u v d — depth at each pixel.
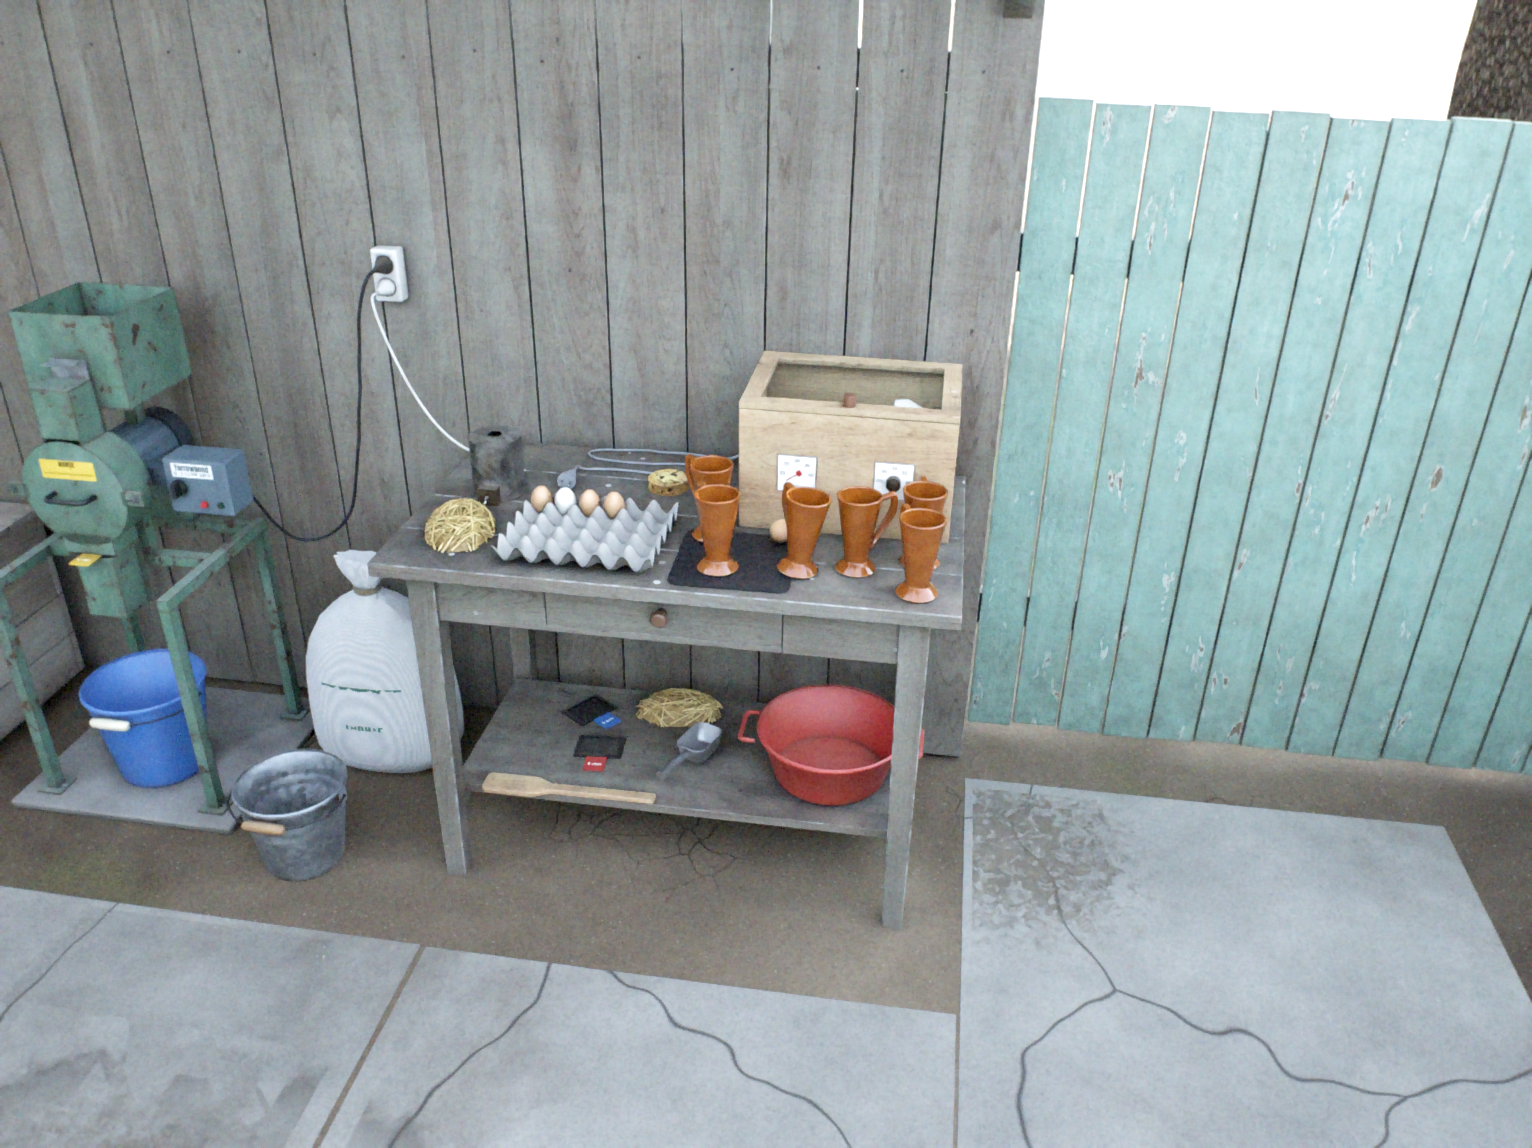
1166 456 2.673
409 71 2.367
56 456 2.421
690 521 2.362
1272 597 2.795
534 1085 2.114
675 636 2.224
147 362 2.479
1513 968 2.393
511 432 2.419
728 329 2.524
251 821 2.430
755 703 2.810
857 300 2.455
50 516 2.494
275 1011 2.241
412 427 2.738
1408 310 2.451
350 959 2.358
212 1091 2.083
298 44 2.371
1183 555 2.843
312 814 2.459
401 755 2.810
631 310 2.535
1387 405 2.548
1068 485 2.739
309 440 2.791
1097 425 2.663
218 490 2.491
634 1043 2.199
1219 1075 2.160
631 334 2.560
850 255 2.415
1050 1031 2.242
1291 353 2.528
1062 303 2.548
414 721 2.774
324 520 2.888
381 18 2.327
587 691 2.838
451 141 2.420
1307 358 2.528
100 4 2.388
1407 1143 2.040
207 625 3.091
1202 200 2.412
